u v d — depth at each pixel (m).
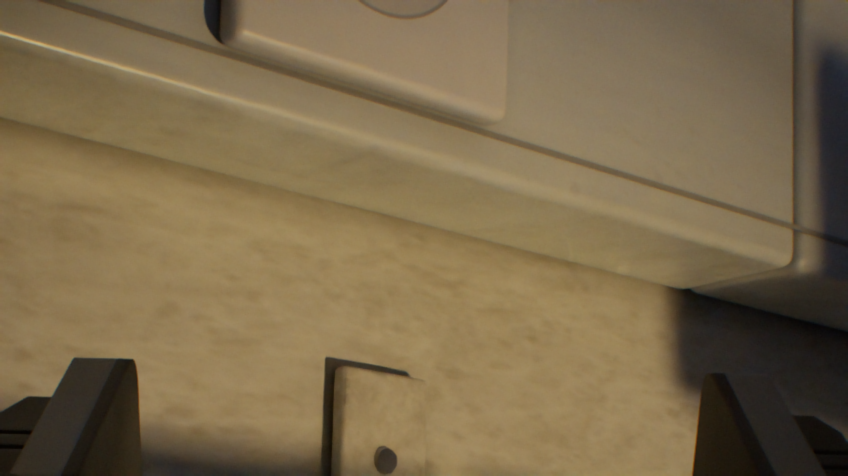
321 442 0.448
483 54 0.417
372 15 0.395
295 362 0.445
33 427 0.179
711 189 0.480
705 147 0.480
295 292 0.447
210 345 0.429
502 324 0.492
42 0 0.351
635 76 0.464
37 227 0.401
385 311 0.465
